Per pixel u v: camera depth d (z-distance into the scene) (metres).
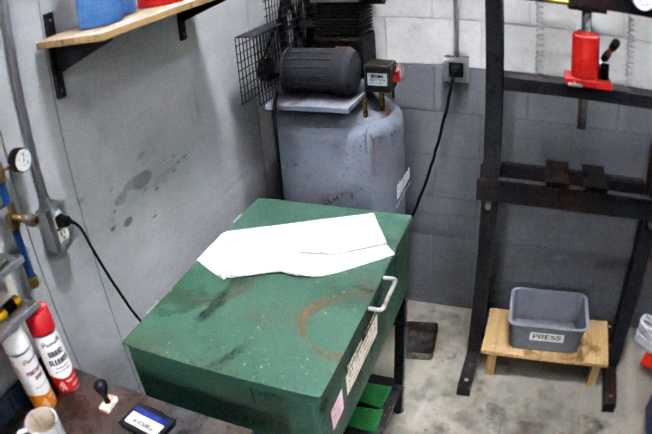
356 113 2.016
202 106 1.905
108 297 1.549
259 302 1.492
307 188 2.101
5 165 1.143
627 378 2.189
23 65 1.146
